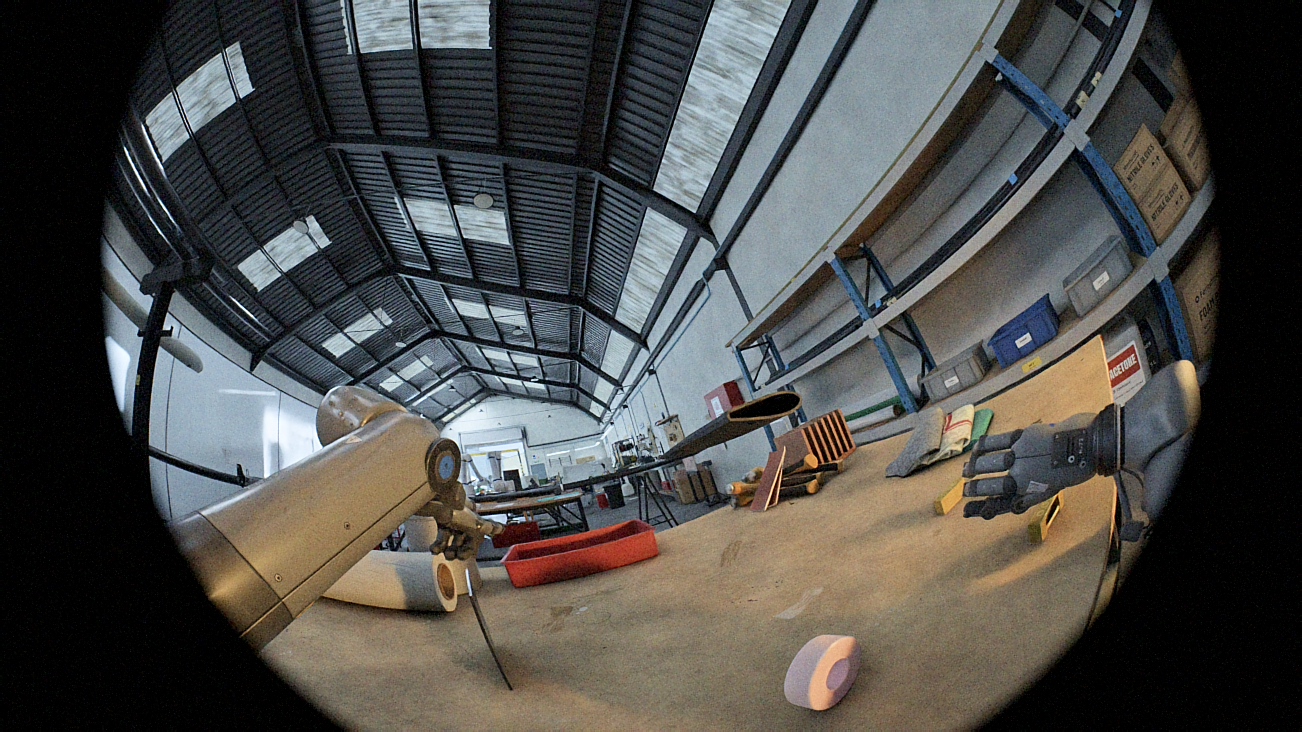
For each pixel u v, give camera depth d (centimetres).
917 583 15.9
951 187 159.6
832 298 275.7
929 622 9.5
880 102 199.4
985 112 116.6
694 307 547.4
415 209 590.0
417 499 13.4
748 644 18.7
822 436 92.3
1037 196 95.8
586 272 746.2
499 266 759.0
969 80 95.4
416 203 576.1
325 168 435.8
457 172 521.3
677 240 567.2
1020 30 70.7
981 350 124.4
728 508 86.9
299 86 281.4
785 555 39.4
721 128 393.6
